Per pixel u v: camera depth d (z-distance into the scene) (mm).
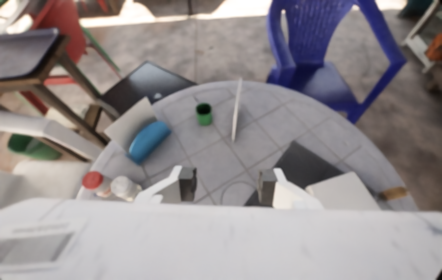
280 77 767
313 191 392
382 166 444
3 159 1285
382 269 52
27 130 600
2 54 686
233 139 477
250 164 458
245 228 66
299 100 562
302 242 61
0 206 706
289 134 500
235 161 463
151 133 448
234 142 492
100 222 68
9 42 729
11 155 1300
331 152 468
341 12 910
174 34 2045
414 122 1345
